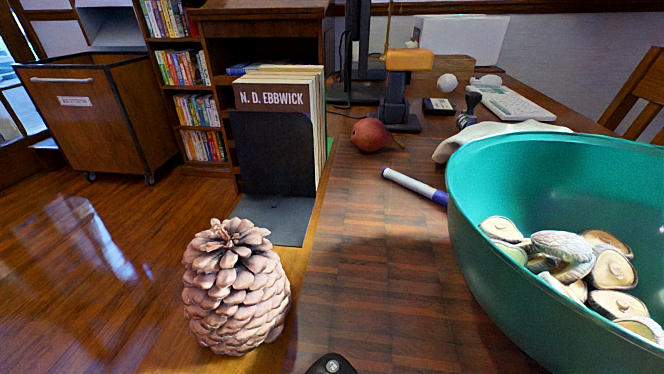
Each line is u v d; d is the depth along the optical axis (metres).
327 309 0.289
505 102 0.794
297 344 0.259
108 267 1.324
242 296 0.225
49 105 1.644
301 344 0.259
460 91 0.969
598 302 0.261
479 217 0.335
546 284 0.151
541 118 0.710
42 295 1.201
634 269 0.270
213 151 1.950
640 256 0.297
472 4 1.525
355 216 0.413
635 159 0.299
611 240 0.298
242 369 0.243
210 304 0.221
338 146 0.615
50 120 1.700
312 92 0.389
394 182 0.488
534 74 1.680
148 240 1.472
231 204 1.724
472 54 1.274
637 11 1.458
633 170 0.302
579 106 1.738
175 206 1.717
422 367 0.241
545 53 1.617
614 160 0.309
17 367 0.961
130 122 1.642
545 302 0.160
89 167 1.857
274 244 0.367
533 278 0.156
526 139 0.326
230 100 1.617
